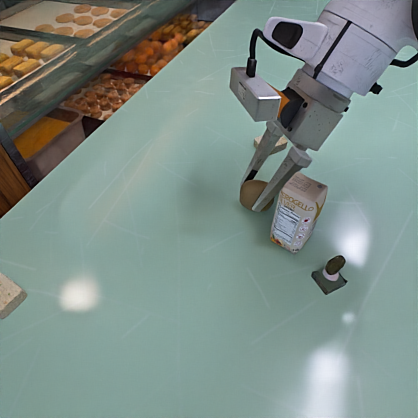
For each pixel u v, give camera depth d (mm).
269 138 412
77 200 486
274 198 468
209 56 786
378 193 463
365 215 438
